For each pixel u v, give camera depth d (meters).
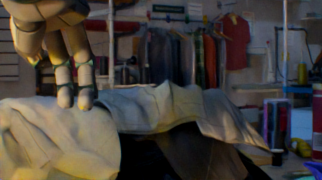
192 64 5.174
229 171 0.892
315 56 7.157
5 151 0.812
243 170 0.918
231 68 5.901
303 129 2.420
